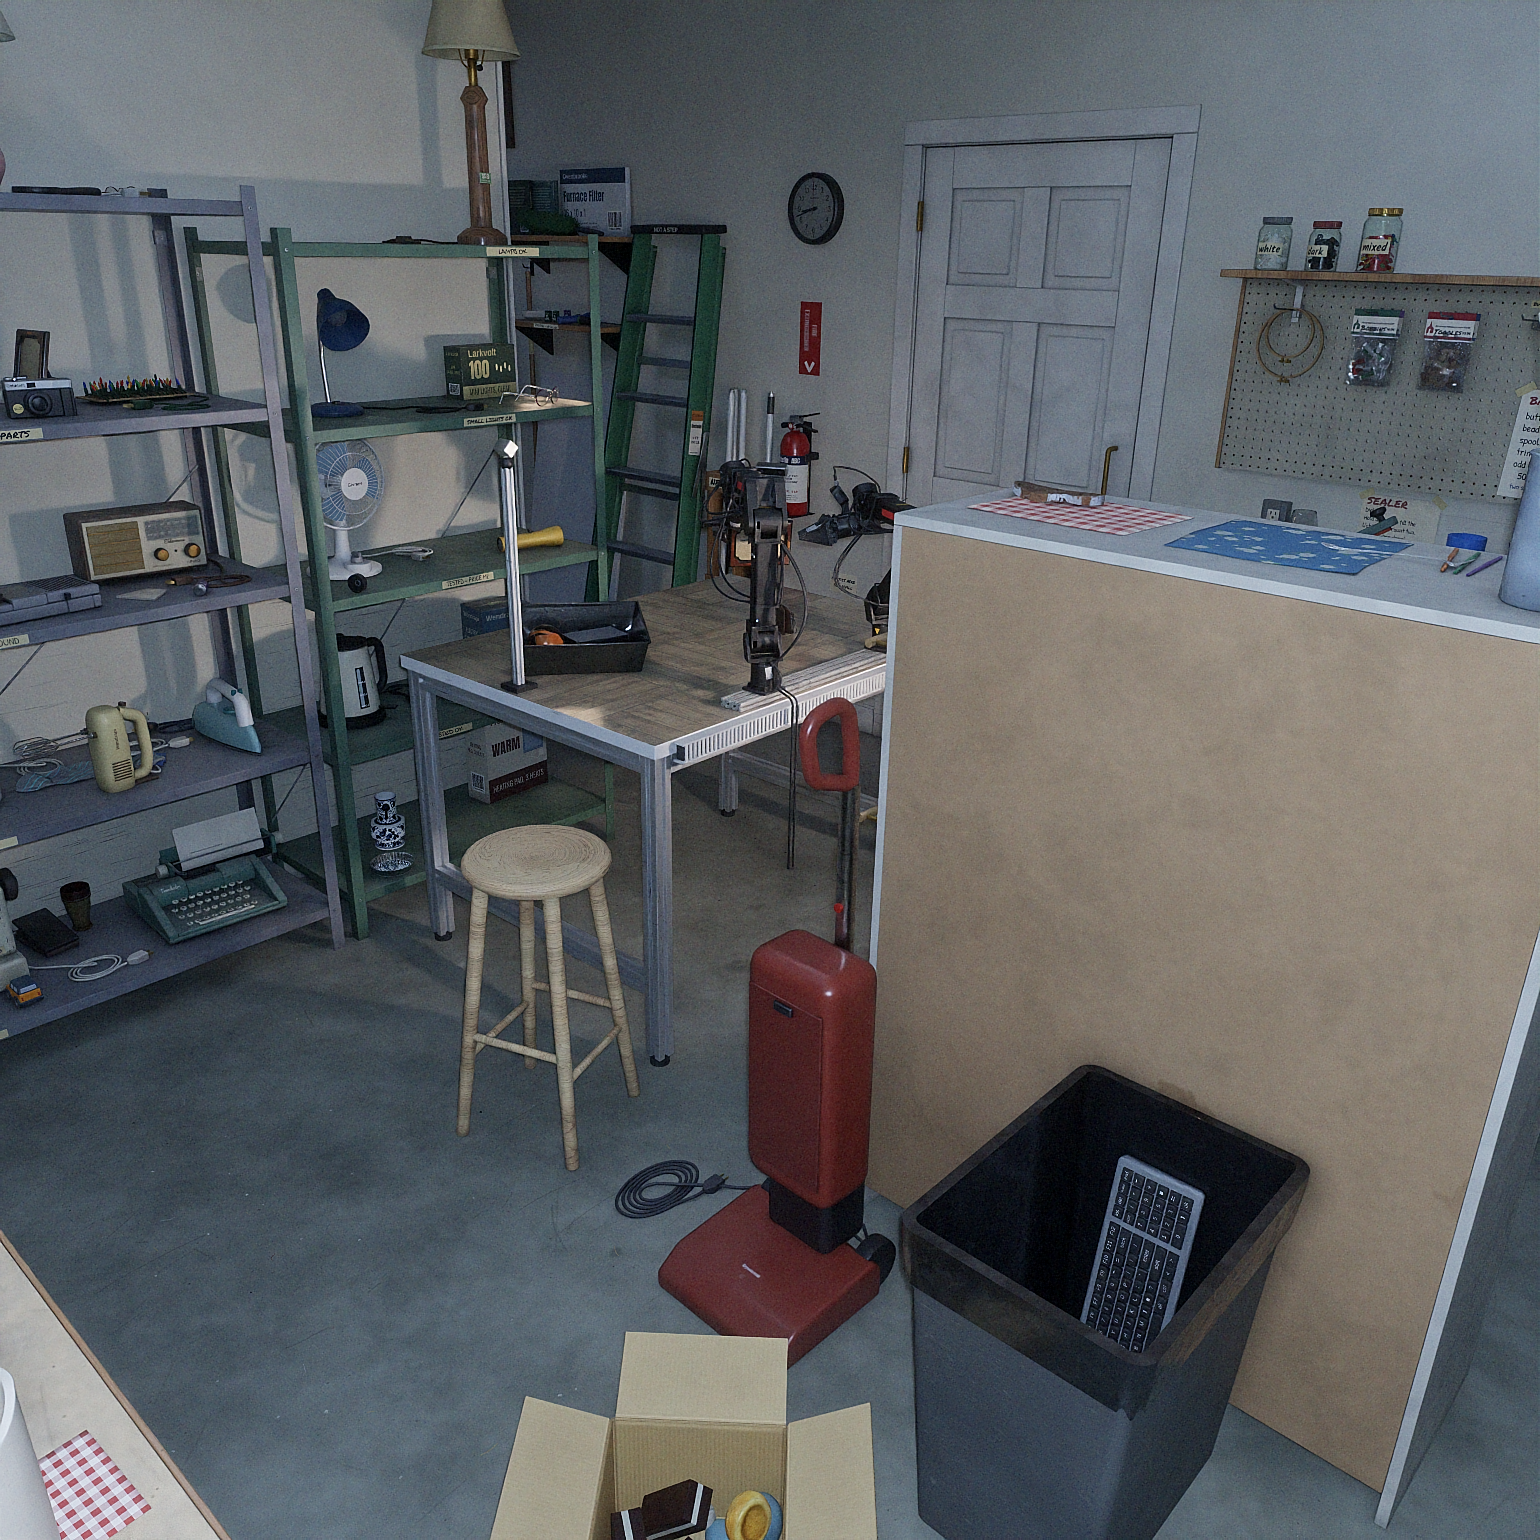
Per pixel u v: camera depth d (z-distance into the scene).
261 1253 2.377
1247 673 1.691
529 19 5.186
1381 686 1.580
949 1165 2.315
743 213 4.710
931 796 2.114
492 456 3.876
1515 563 1.522
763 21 4.428
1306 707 1.650
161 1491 0.926
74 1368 1.025
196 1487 1.931
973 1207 1.822
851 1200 2.283
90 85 2.845
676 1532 1.807
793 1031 2.103
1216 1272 1.619
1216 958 1.835
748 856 3.949
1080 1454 1.610
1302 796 1.685
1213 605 1.698
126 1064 2.910
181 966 3.079
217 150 3.074
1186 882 1.835
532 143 5.366
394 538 3.706
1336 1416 1.903
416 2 3.331
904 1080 2.336
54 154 2.830
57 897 3.273
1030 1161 1.928
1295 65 3.348
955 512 2.022
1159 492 3.911
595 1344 2.194
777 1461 1.846
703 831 4.111
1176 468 3.854
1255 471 3.658
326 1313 2.247
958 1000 2.194
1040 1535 1.716
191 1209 2.481
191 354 3.156
